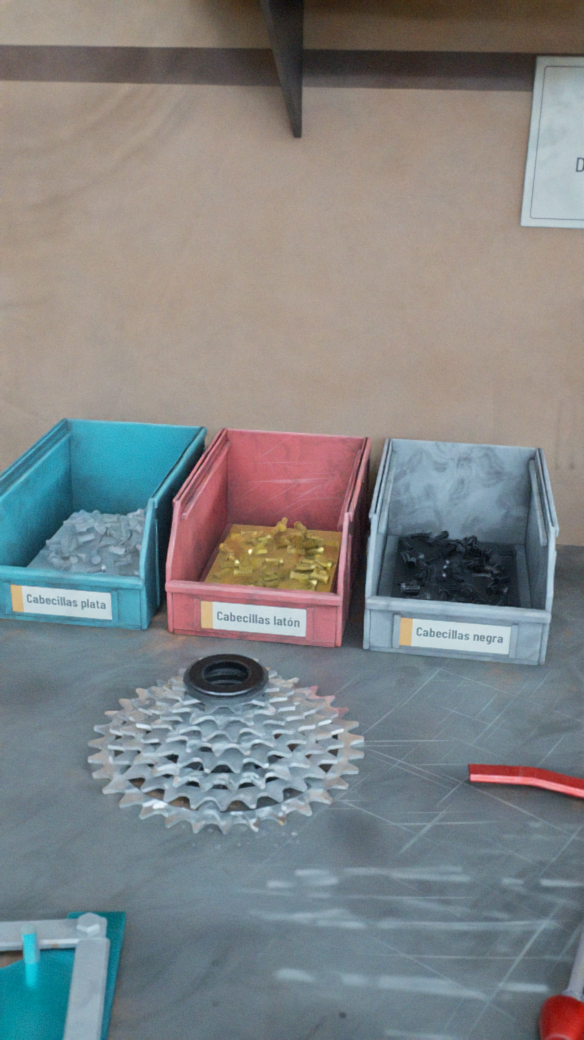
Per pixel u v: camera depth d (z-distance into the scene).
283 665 0.601
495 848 0.465
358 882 0.444
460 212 0.691
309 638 0.615
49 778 0.505
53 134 0.710
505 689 0.581
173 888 0.440
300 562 0.684
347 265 0.715
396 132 0.678
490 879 0.447
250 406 0.765
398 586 0.662
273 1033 0.375
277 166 0.697
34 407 0.790
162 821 0.478
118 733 0.529
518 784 0.497
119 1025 0.377
